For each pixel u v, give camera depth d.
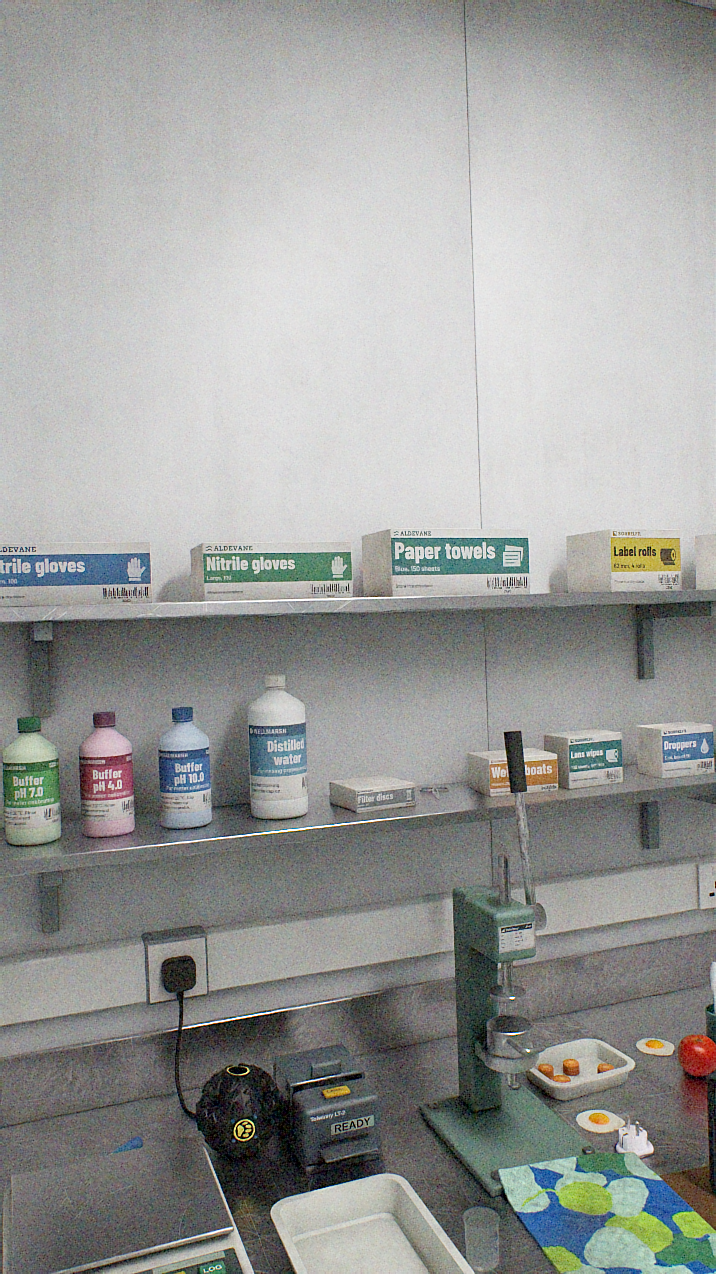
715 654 1.882
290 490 1.576
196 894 1.524
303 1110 1.263
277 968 1.524
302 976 1.587
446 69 1.673
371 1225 1.144
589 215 1.776
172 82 1.506
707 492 1.874
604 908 1.739
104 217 1.470
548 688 1.749
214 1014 1.535
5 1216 1.118
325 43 1.594
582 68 1.770
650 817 1.800
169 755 1.358
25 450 1.432
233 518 1.543
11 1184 1.152
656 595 1.549
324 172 1.595
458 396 1.683
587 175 1.775
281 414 1.570
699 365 1.866
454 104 1.678
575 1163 1.237
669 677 1.843
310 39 1.585
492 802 1.481
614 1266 1.052
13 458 1.426
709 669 1.877
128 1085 1.472
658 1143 1.307
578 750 1.577
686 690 1.858
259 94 1.555
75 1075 1.445
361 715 1.622
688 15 1.854
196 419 1.521
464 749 1.690
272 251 1.564
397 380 1.642
